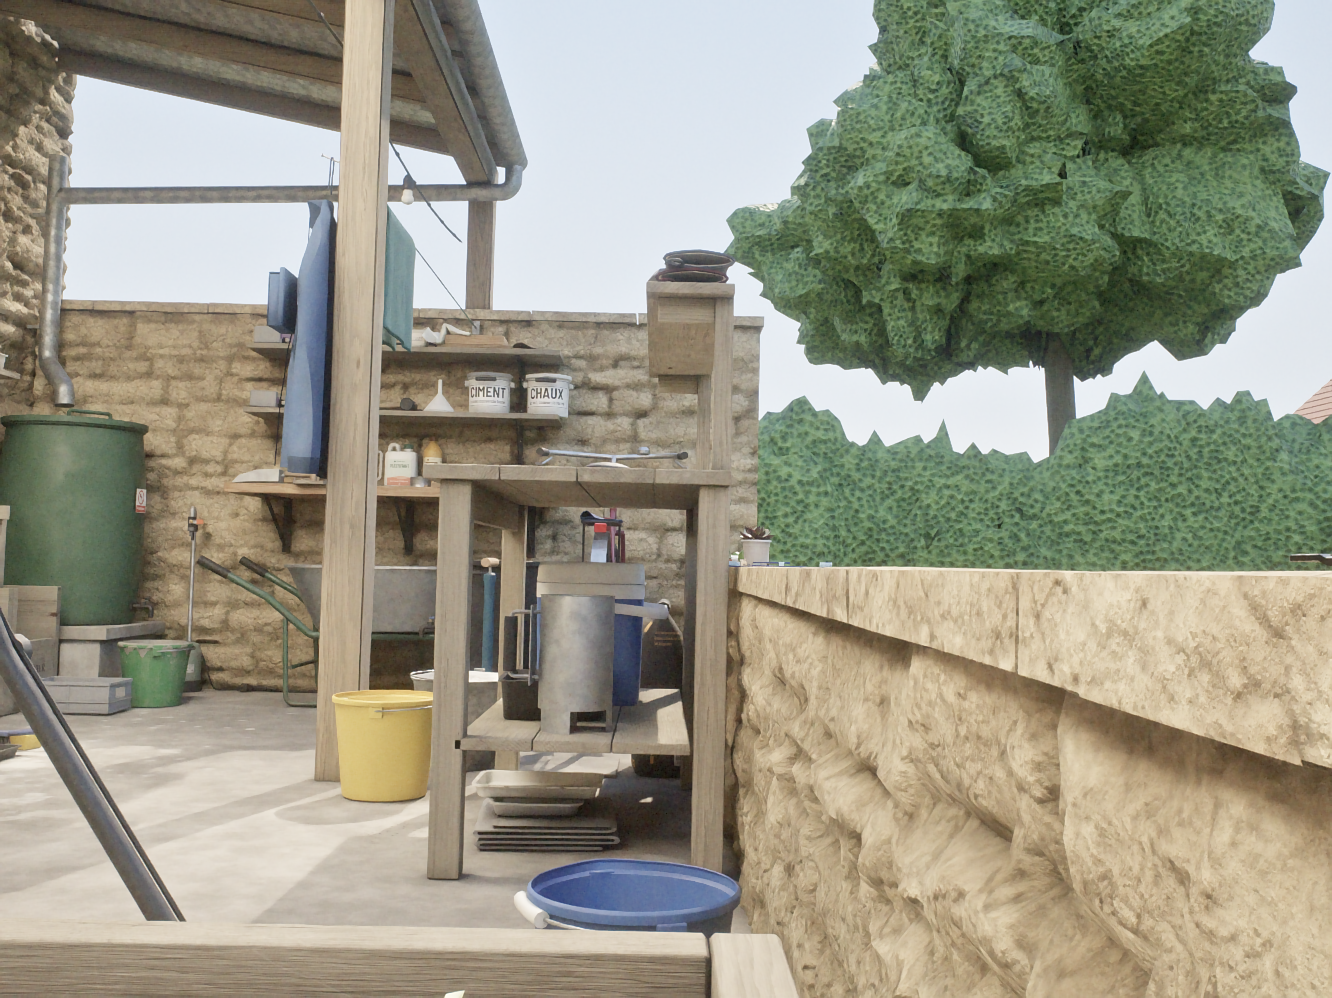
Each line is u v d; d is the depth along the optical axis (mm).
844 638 1212
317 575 5158
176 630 5795
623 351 5867
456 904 2239
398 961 657
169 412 5842
